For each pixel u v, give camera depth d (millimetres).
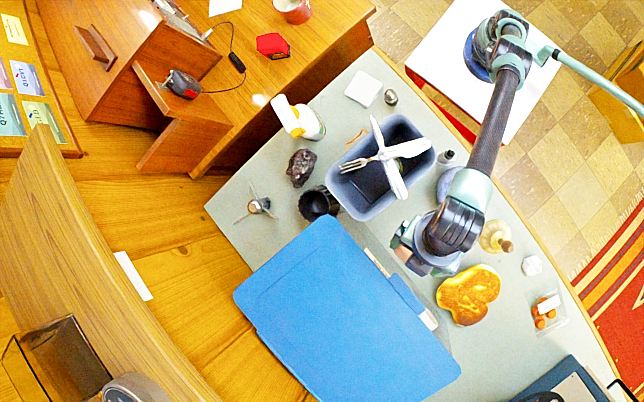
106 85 690
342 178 807
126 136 879
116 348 258
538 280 764
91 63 703
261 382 657
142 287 589
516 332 781
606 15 1242
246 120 936
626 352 1291
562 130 1376
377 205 730
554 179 1401
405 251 573
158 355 245
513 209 776
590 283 1361
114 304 253
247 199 936
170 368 243
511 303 784
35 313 293
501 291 790
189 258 771
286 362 674
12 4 676
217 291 769
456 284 766
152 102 880
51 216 270
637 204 1276
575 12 1296
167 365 243
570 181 1379
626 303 1299
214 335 658
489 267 758
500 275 789
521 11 1378
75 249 262
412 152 678
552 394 581
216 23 946
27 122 548
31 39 695
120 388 223
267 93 918
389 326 618
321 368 654
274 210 919
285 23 896
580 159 1359
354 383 640
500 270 789
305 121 758
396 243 545
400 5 1526
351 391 642
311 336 655
